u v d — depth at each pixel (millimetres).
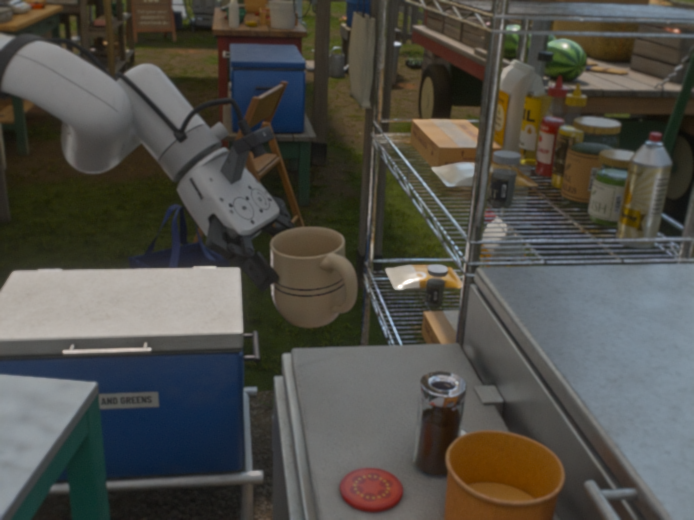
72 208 4372
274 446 1165
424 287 2069
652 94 3892
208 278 2078
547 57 1717
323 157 5384
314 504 837
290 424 1001
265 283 918
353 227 4265
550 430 866
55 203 4440
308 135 4413
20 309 1866
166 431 1877
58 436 851
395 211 4547
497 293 1049
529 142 1778
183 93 7611
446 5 6363
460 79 6154
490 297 1065
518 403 961
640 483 686
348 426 949
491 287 1069
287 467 959
